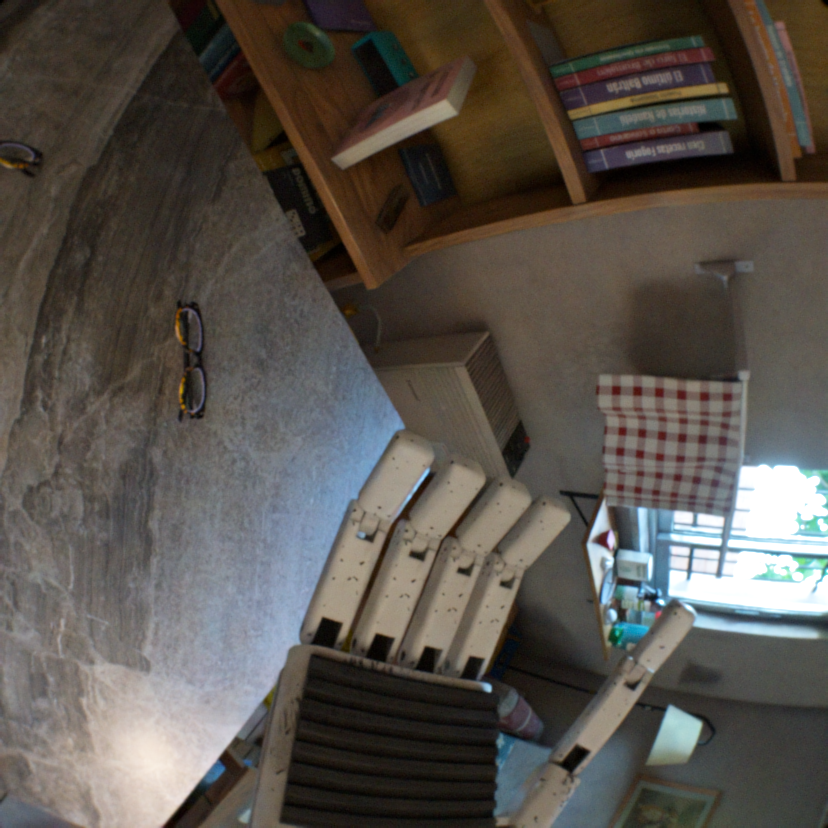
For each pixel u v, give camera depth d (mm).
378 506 139
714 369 739
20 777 219
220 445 505
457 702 126
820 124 311
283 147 827
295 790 82
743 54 242
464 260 928
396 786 95
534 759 1646
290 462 585
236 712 497
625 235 685
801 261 492
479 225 578
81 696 330
